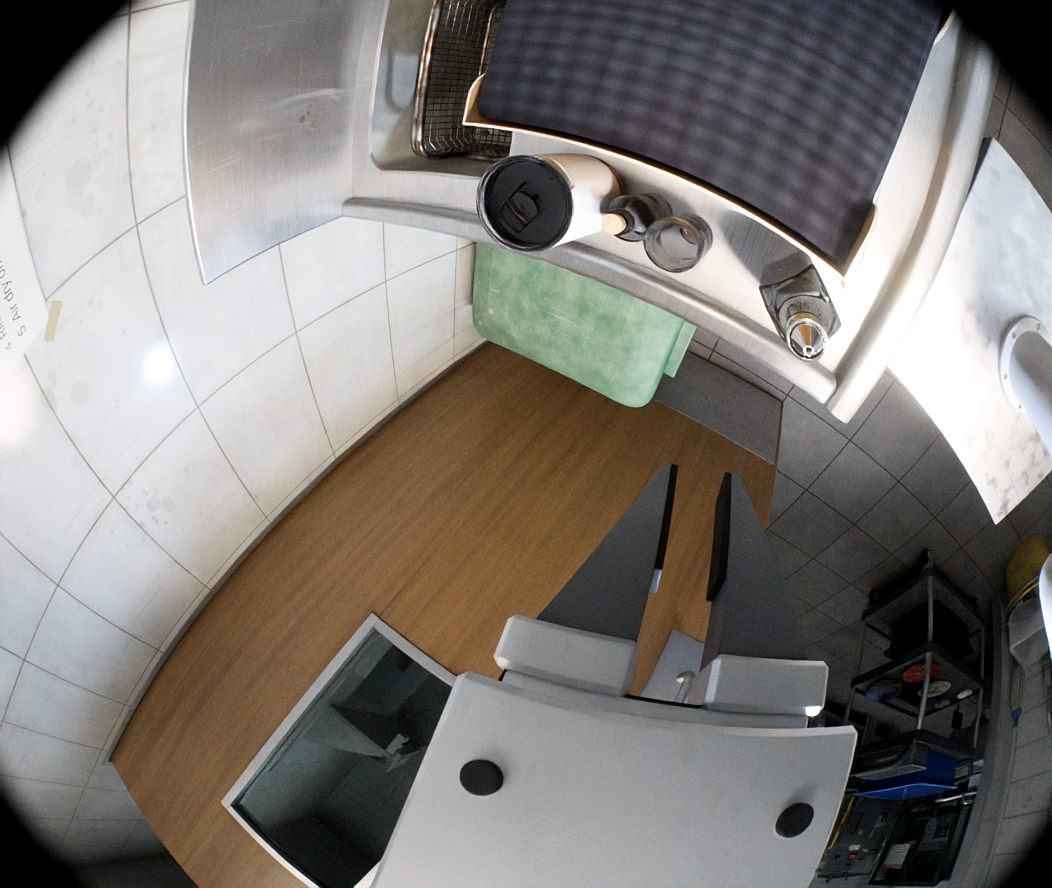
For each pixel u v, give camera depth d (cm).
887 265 17.8
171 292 26.6
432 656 57.7
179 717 37.0
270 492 61.8
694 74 8.5
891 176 11.9
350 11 13.0
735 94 8.5
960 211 7.9
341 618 59.0
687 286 31.1
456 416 90.9
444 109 36.5
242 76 12.1
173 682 41.0
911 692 84.0
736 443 96.5
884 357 21.6
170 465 37.8
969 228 10.7
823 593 153.2
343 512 71.9
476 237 36.4
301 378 57.1
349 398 71.1
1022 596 43.8
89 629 22.9
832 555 137.5
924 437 81.9
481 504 76.9
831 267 11.3
